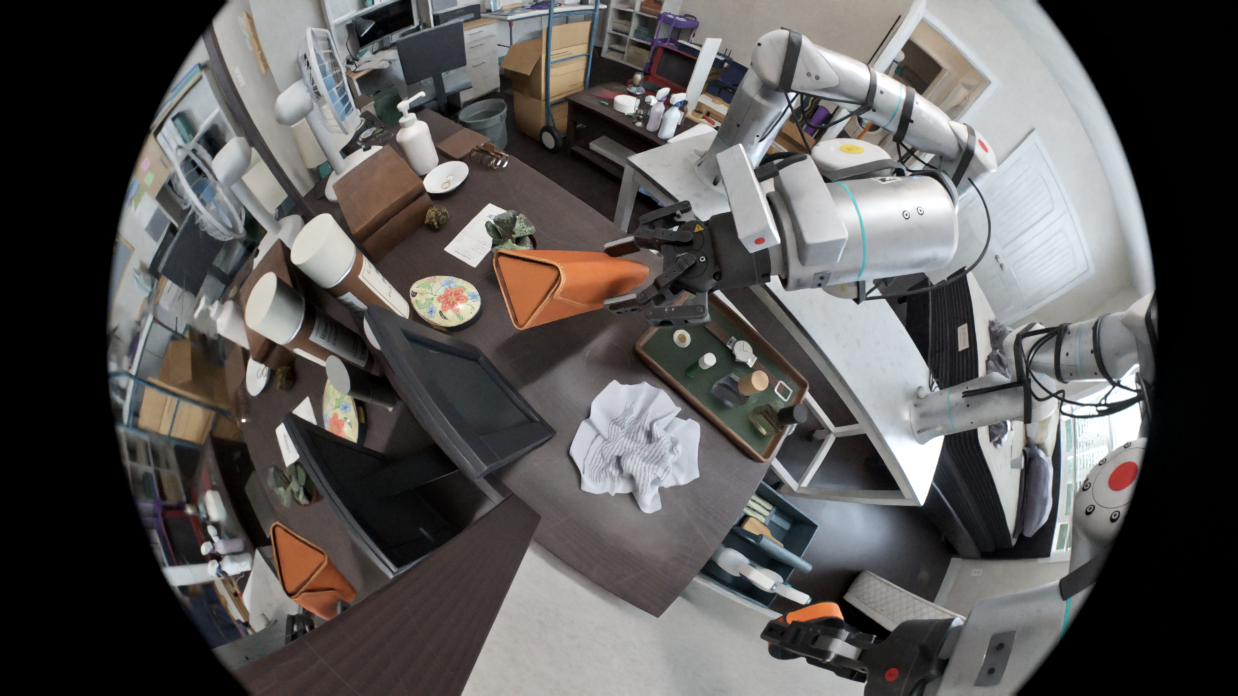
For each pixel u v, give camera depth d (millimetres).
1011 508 588
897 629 74
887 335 622
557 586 270
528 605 194
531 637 149
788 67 304
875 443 542
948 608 753
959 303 1187
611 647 196
